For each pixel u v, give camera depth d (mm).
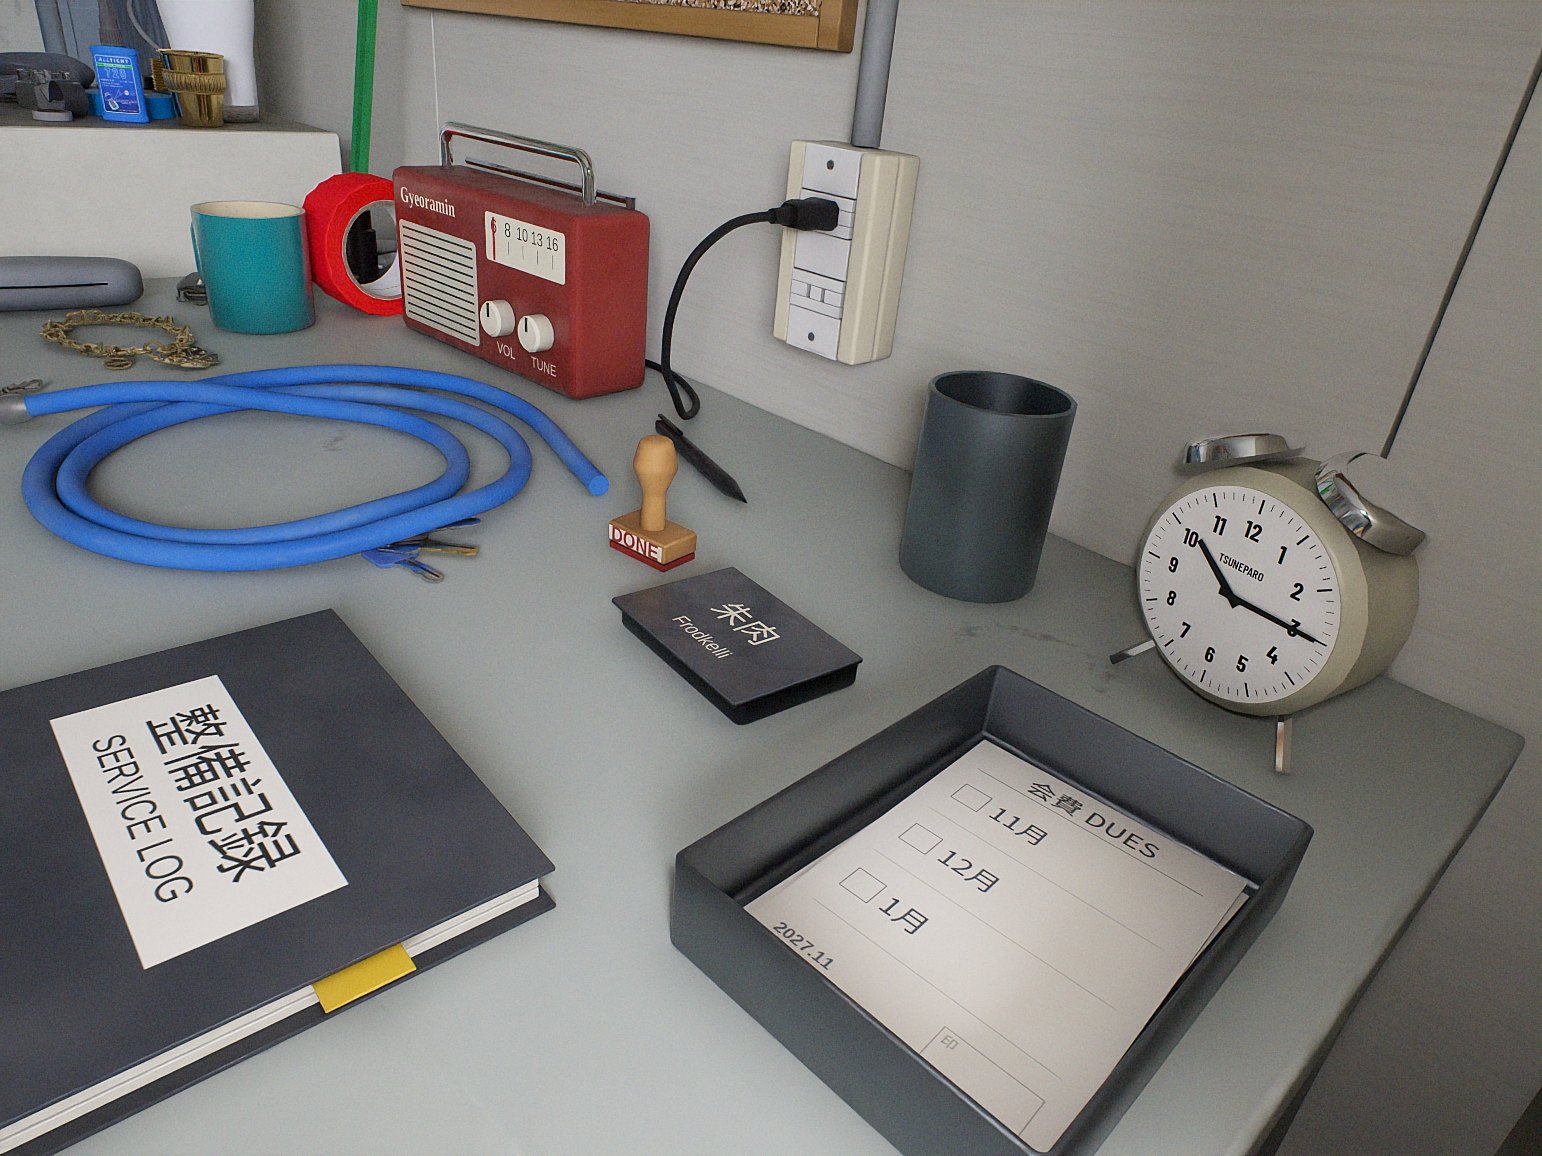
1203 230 509
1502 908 491
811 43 631
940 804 368
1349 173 456
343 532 489
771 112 693
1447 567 470
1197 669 435
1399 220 447
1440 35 420
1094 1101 234
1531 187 412
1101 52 522
